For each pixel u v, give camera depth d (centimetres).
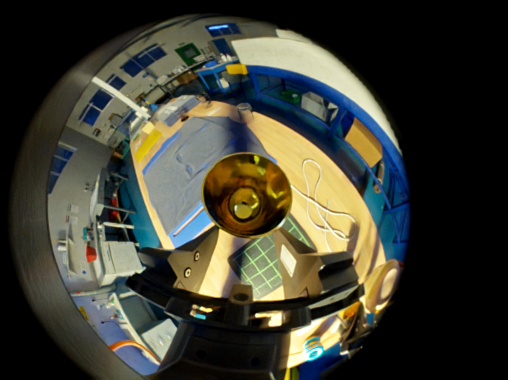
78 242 122.1
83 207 168.1
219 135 52.6
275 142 40.5
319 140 86.9
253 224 14.0
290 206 7.5
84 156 224.7
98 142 337.2
